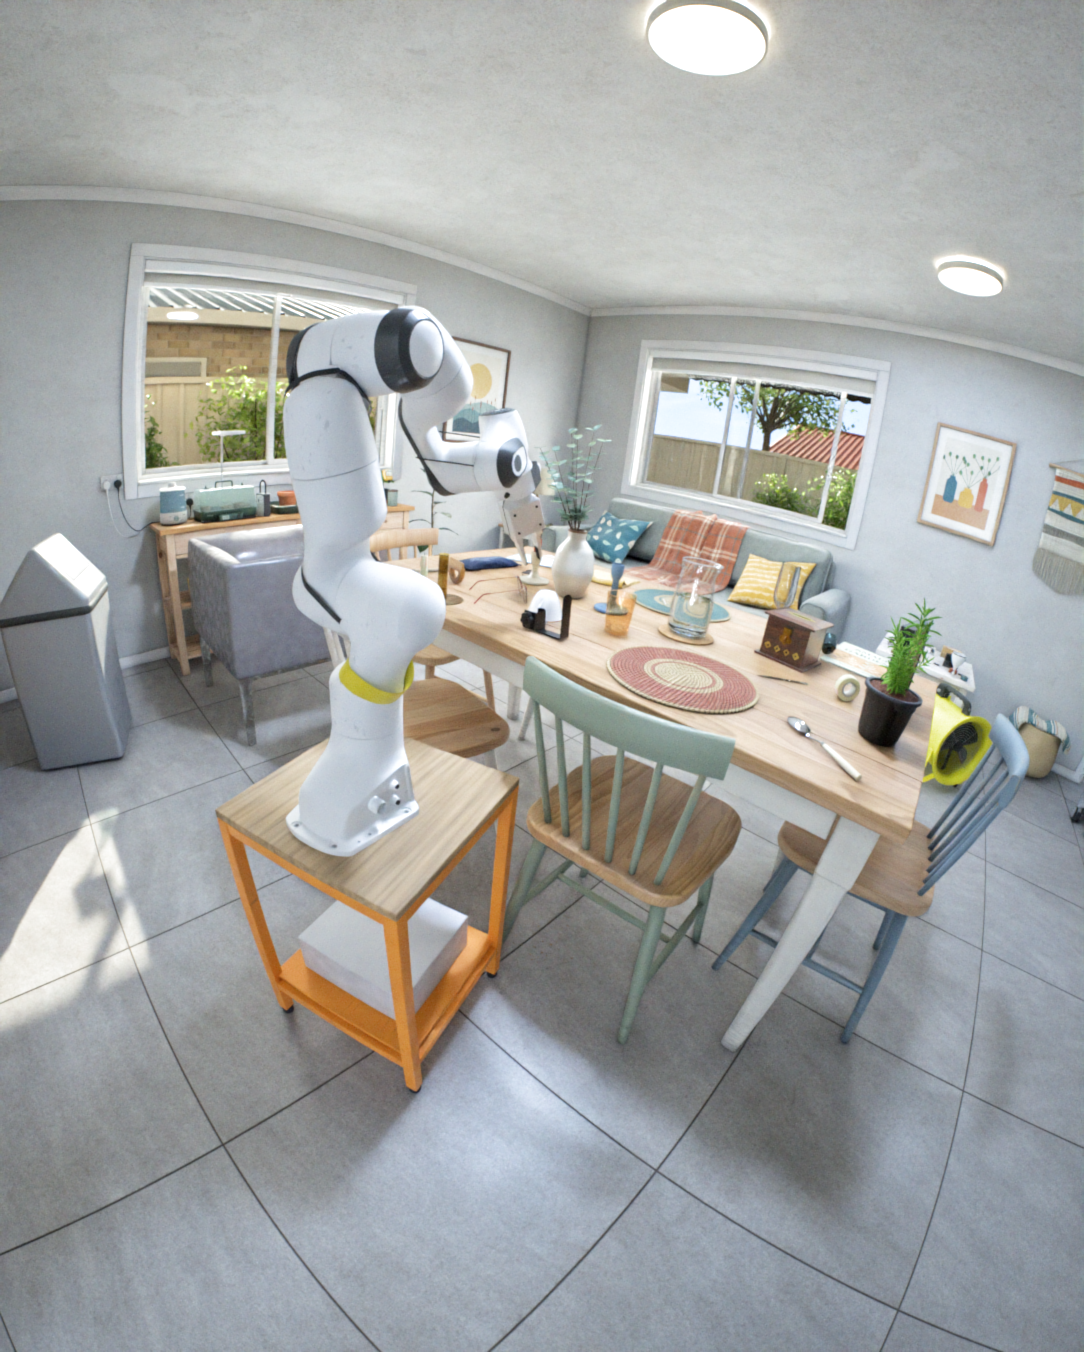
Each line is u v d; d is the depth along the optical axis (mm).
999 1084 872
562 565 1456
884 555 3029
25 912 1022
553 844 1044
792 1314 504
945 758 2242
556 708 879
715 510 3742
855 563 3177
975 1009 1101
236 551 2103
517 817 1790
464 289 2993
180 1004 962
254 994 1042
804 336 2901
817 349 2878
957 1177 685
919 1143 783
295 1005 1043
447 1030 1060
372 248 2425
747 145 1206
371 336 503
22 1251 357
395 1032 899
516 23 747
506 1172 782
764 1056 1039
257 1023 977
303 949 963
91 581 1538
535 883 1521
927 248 1479
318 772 759
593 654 1125
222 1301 448
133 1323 348
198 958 1087
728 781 903
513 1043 1050
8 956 889
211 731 1996
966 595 2724
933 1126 814
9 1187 447
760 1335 478
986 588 2623
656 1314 535
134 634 2380
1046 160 638
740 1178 773
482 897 1447
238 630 1730
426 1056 993
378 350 506
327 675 2591
